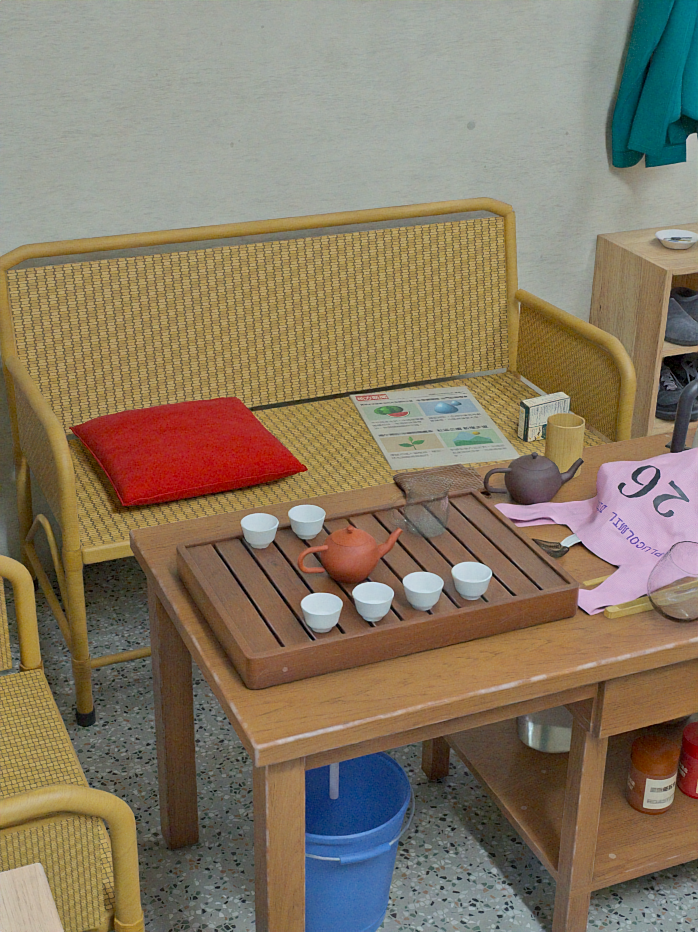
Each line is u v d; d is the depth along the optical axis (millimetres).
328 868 2142
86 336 2978
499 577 2013
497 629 1956
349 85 3078
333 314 3185
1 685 2197
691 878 2393
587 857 2139
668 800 2305
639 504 2187
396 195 3234
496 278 3327
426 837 2474
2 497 3157
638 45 3191
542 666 1895
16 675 2222
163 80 2913
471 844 2459
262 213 3122
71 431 3009
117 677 2897
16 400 2906
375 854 2121
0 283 2874
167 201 3024
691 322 3390
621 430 2984
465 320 3319
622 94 3259
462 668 1888
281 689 1839
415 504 2210
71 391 2990
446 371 3328
